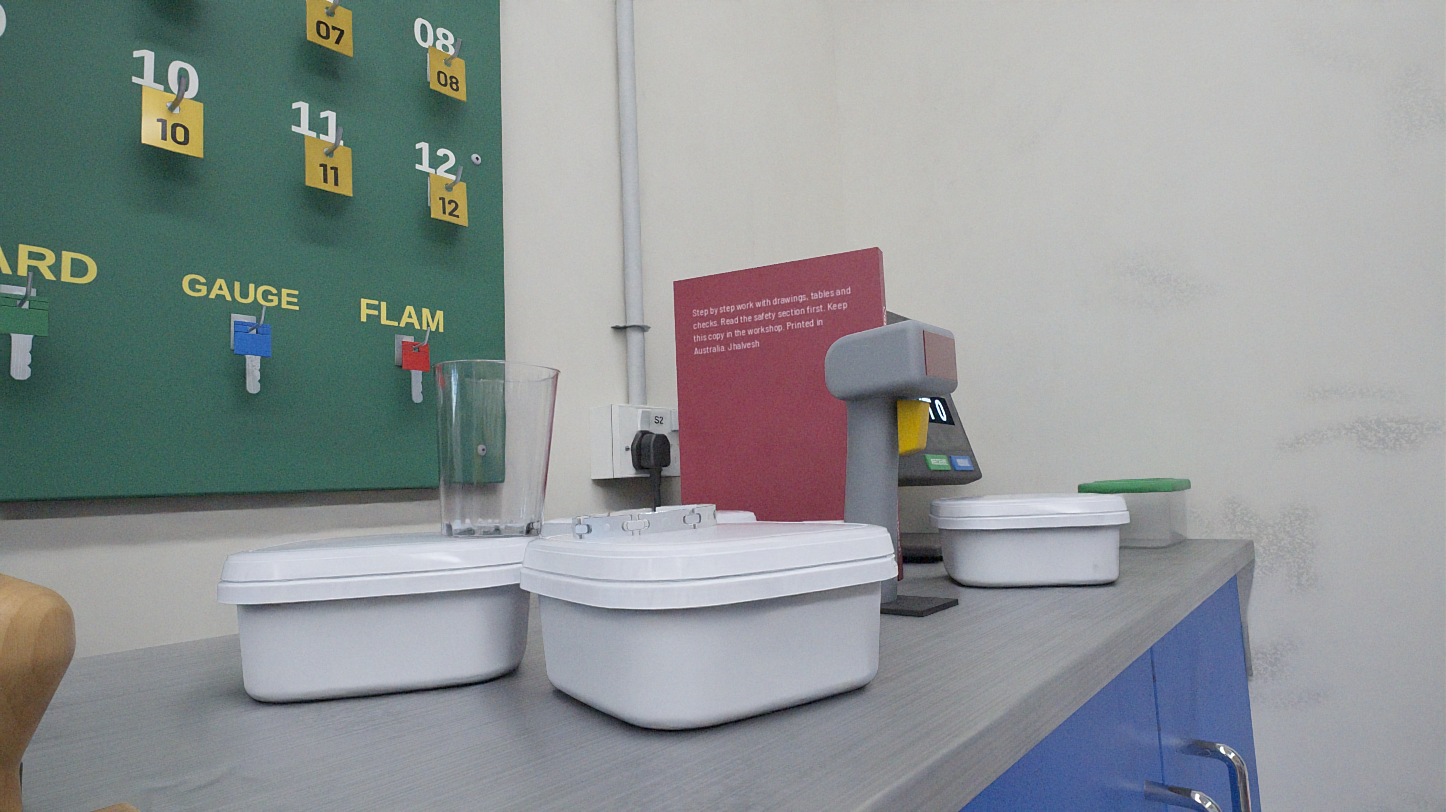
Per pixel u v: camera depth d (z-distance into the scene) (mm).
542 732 286
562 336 797
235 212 556
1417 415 807
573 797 224
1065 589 576
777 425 717
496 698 337
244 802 231
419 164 672
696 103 1003
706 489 743
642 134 919
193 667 433
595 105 864
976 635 425
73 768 269
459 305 689
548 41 821
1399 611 809
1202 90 948
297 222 589
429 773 249
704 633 277
